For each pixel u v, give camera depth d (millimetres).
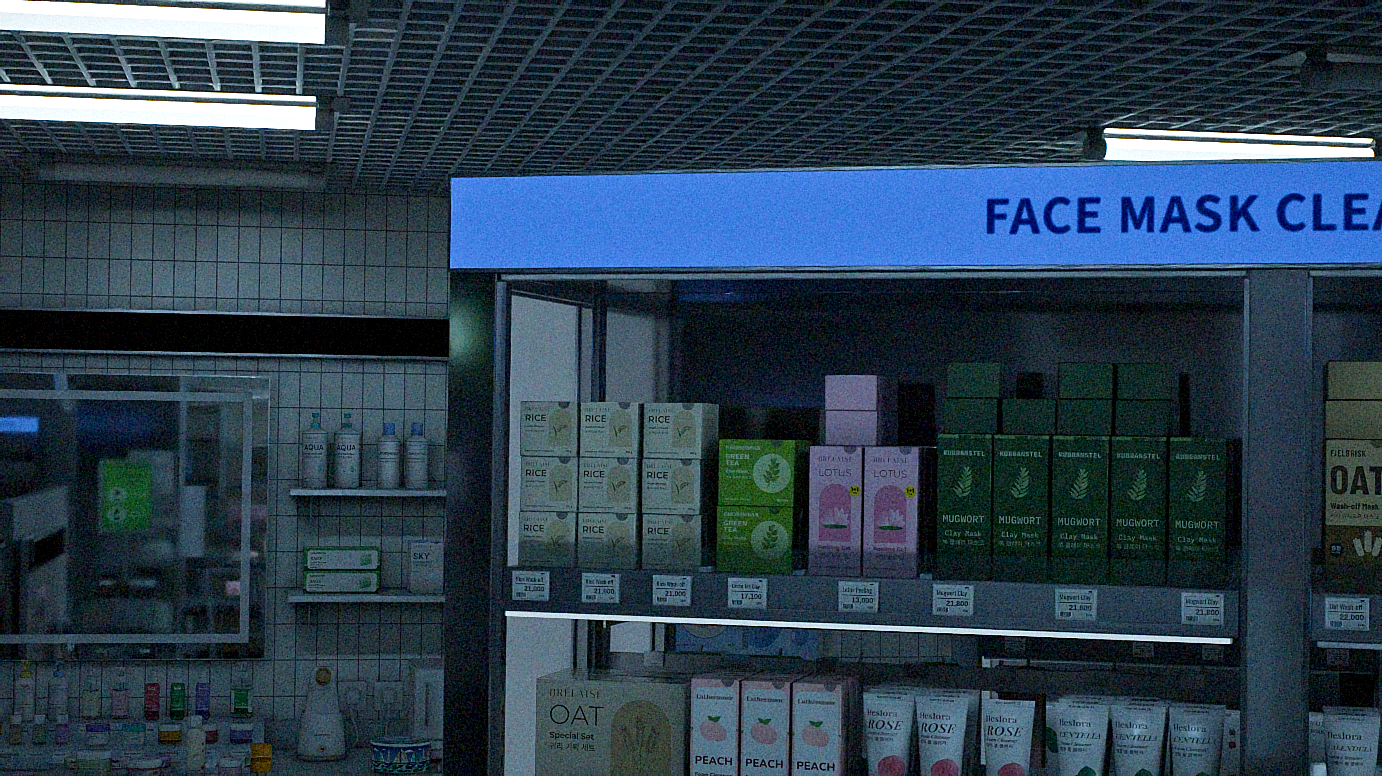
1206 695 2834
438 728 6230
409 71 4370
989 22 3750
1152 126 4965
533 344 2843
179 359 6438
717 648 6688
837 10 3703
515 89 4519
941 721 2538
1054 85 4399
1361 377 2476
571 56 4126
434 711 6229
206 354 6393
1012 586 2494
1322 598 2404
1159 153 5058
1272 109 4652
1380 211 2379
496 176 2652
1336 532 2412
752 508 2599
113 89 4569
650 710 2687
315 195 6514
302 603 6491
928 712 2545
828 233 2542
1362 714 2462
